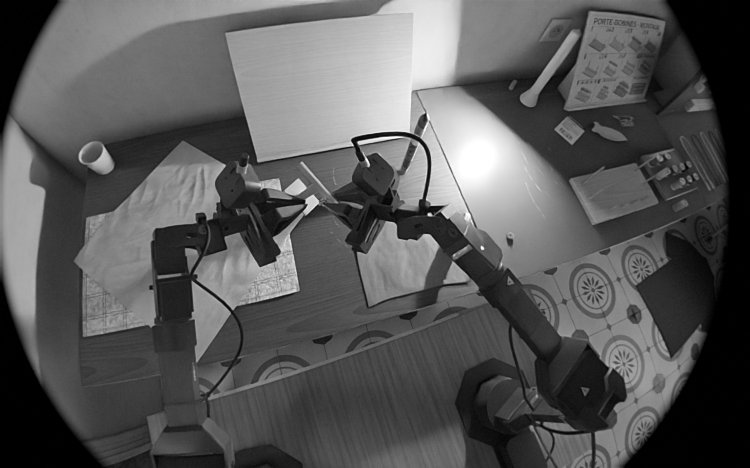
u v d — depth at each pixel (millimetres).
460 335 825
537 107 1038
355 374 765
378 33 743
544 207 874
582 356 425
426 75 996
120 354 627
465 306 1494
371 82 811
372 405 739
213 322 675
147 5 575
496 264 428
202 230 402
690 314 1553
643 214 899
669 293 1600
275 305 705
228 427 689
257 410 711
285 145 849
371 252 775
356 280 745
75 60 614
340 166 871
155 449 344
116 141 873
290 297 716
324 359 1347
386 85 827
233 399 716
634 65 1007
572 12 881
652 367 1422
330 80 780
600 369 405
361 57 767
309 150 865
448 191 868
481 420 717
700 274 1667
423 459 695
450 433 724
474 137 955
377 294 734
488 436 718
